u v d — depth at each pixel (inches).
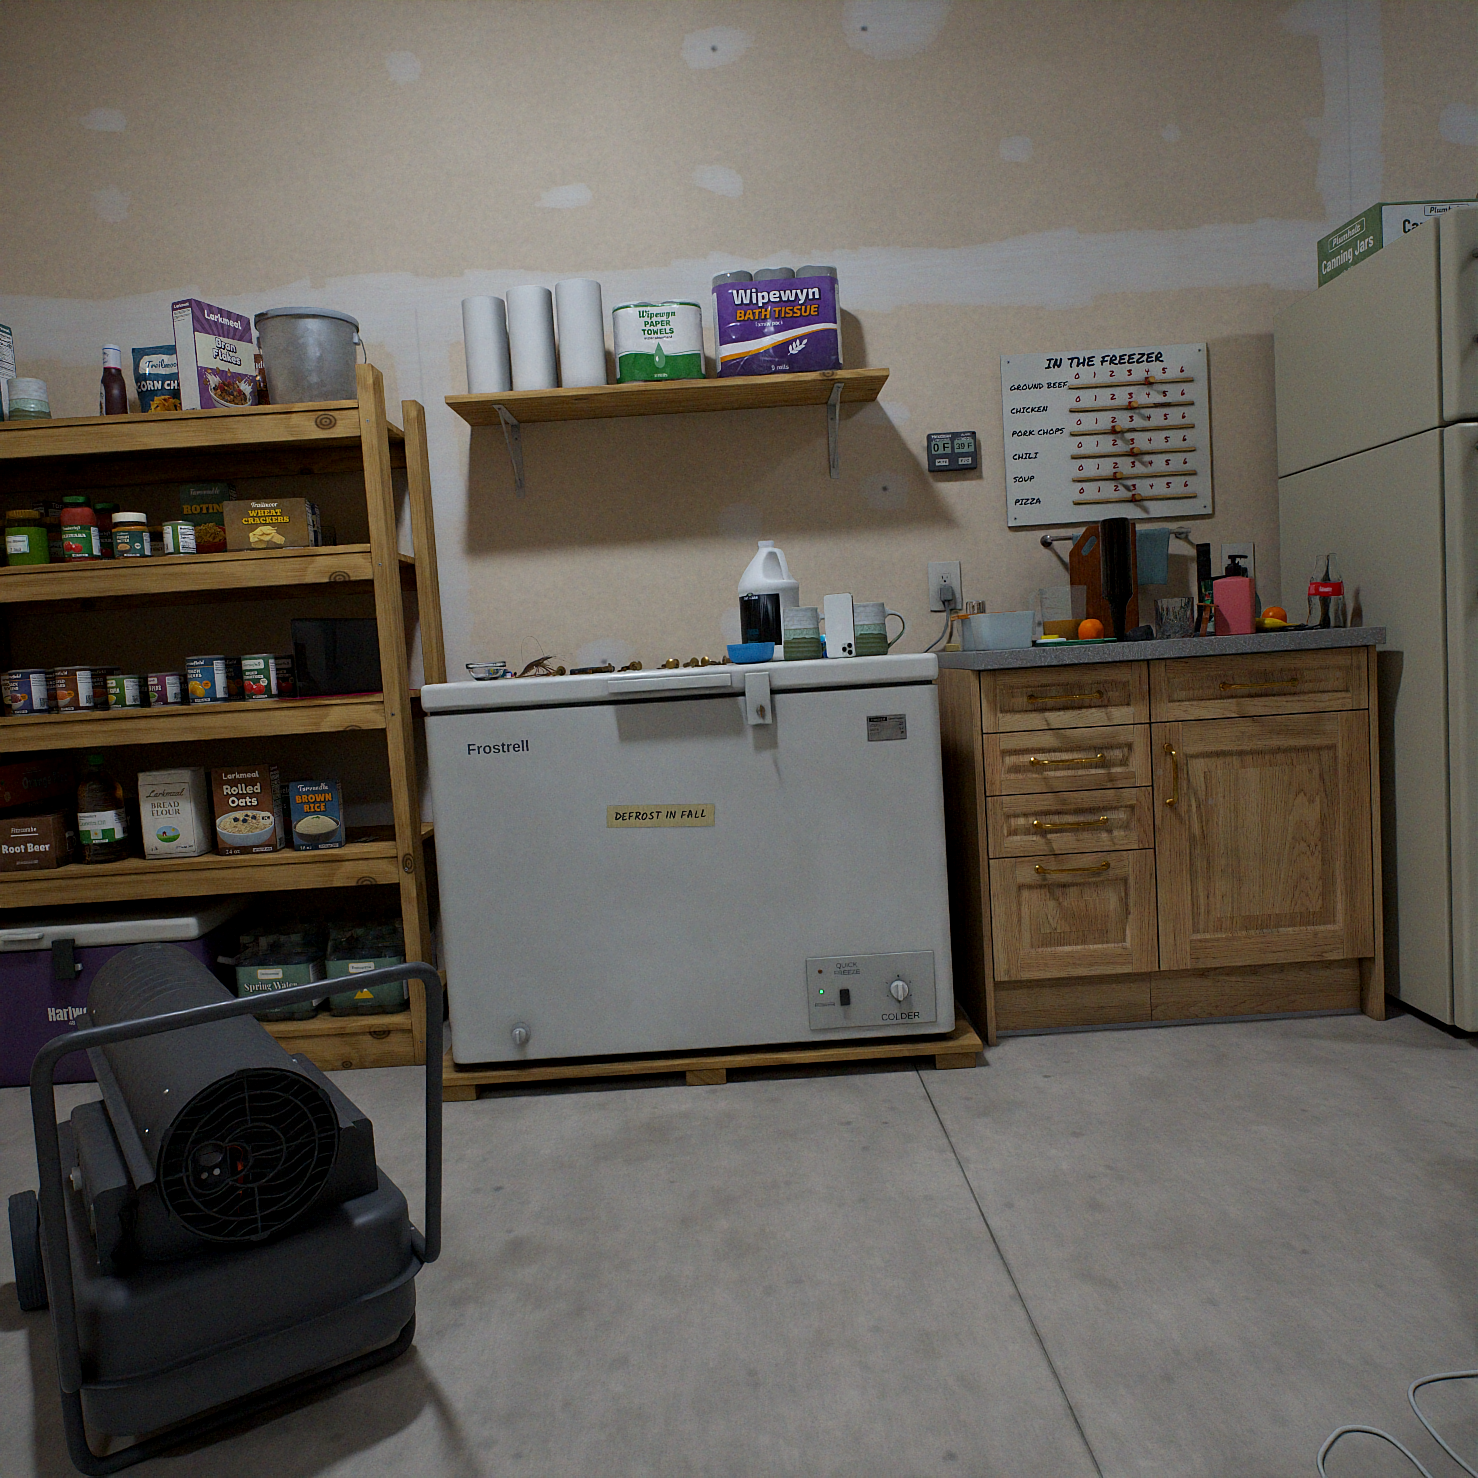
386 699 105.06
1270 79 119.59
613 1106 94.77
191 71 118.62
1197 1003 105.65
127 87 118.68
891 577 123.03
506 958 97.72
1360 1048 97.04
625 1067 97.70
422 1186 82.18
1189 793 101.95
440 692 95.87
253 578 104.32
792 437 121.86
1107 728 101.16
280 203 119.66
